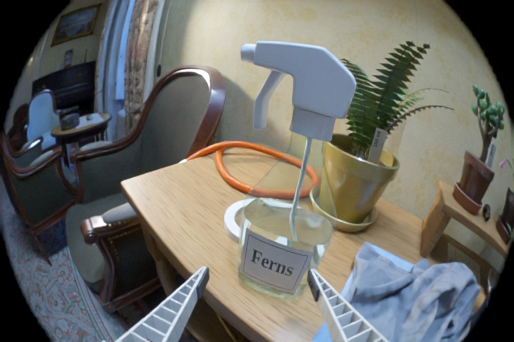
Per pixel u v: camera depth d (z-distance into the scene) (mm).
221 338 584
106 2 1918
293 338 173
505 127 157
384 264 264
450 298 141
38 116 1334
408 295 190
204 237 288
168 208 328
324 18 415
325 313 107
